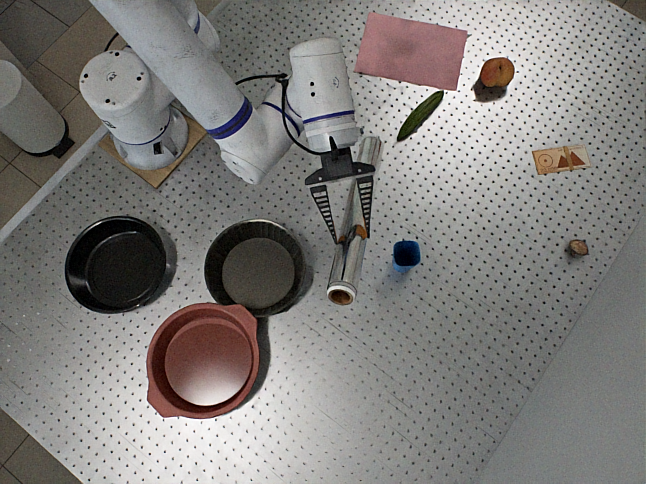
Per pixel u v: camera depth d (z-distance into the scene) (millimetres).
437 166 1453
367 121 1494
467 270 1371
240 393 1235
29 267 1387
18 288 1372
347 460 1247
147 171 1447
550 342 1317
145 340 1331
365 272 1373
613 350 1014
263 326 1337
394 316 1340
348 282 961
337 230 1405
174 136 1408
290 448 1256
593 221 1404
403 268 1304
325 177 1022
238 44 1573
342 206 1424
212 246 1332
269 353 1318
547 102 1504
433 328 1330
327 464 1245
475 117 1493
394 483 1232
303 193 1436
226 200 1433
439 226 1405
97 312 1287
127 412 1283
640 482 676
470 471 1237
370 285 1363
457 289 1357
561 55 1546
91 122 2456
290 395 1289
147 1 822
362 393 1289
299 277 1328
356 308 1347
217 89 940
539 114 1494
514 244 1389
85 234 1347
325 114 971
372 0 1608
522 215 1411
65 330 1340
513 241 1391
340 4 1605
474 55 1550
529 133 1478
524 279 1362
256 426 1270
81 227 1424
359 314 1343
